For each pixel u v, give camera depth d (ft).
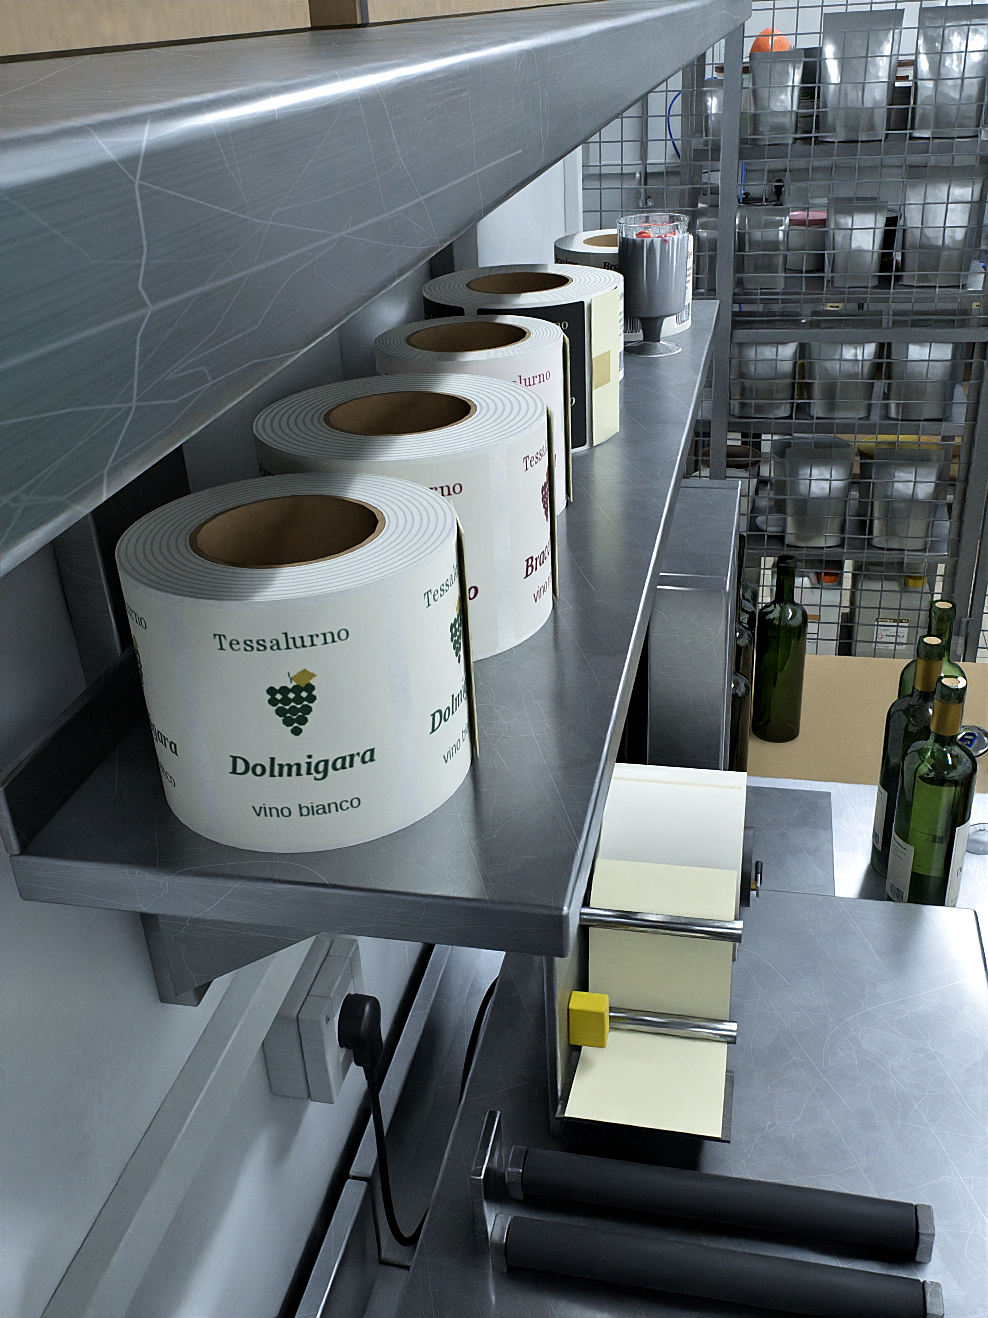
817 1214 2.861
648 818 3.396
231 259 0.341
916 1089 3.298
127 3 0.818
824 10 14.248
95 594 1.947
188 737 1.637
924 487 10.271
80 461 0.273
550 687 2.041
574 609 2.296
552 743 1.887
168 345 0.309
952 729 4.114
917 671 4.381
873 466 10.061
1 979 1.865
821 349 10.001
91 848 1.707
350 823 1.666
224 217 0.336
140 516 2.026
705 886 3.298
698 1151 3.156
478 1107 3.315
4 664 1.826
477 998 4.277
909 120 8.849
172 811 1.777
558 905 1.550
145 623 1.594
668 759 4.126
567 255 4.018
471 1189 2.832
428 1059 3.797
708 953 3.282
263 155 0.358
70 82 0.440
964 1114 3.219
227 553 1.790
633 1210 3.013
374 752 1.635
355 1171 3.274
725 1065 3.248
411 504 1.761
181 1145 2.341
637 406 3.404
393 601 1.563
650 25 1.286
